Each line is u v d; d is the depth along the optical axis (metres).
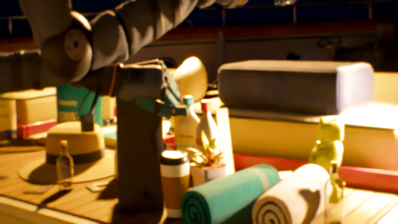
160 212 1.270
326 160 1.265
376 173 1.351
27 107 2.312
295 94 1.572
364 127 1.420
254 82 1.671
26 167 1.703
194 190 1.081
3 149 2.019
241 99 1.715
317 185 1.140
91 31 0.824
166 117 1.175
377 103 1.680
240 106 1.749
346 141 1.451
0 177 1.616
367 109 1.584
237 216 1.118
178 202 1.217
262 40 5.357
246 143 1.640
